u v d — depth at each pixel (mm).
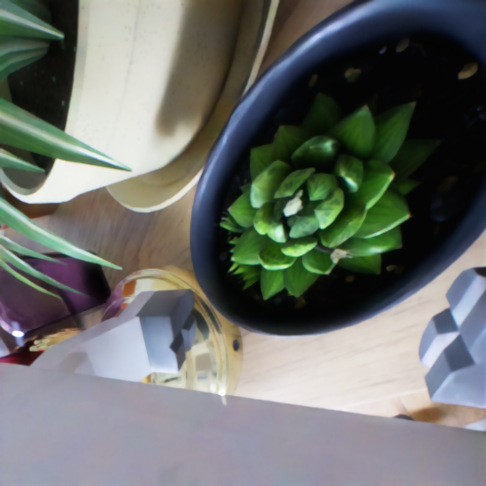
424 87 71
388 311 135
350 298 99
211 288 128
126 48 92
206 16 111
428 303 124
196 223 119
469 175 70
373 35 71
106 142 115
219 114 152
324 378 169
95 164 86
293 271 102
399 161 76
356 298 97
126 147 128
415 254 83
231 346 193
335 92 82
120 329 63
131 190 208
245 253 110
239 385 219
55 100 130
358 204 83
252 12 126
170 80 115
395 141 73
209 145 162
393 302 81
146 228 228
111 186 213
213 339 189
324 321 100
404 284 80
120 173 149
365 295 96
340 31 70
